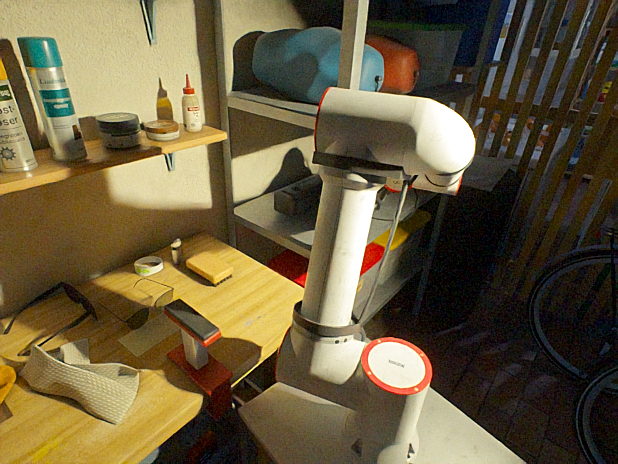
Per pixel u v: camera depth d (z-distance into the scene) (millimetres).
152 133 874
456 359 1949
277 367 668
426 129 531
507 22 2827
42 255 891
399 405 598
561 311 2314
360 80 892
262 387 1635
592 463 1427
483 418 1671
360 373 628
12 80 732
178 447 1278
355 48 772
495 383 1834
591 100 1768
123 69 875
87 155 782
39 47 648
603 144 1839
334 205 602
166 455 1254
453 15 1567
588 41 1701
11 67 724
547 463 1517
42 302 913
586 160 1863
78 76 812
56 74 679
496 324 2187
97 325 857
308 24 1282
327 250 617
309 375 649
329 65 909
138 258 1090
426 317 2088
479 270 1962
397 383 599
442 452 722
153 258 1068
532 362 1959
